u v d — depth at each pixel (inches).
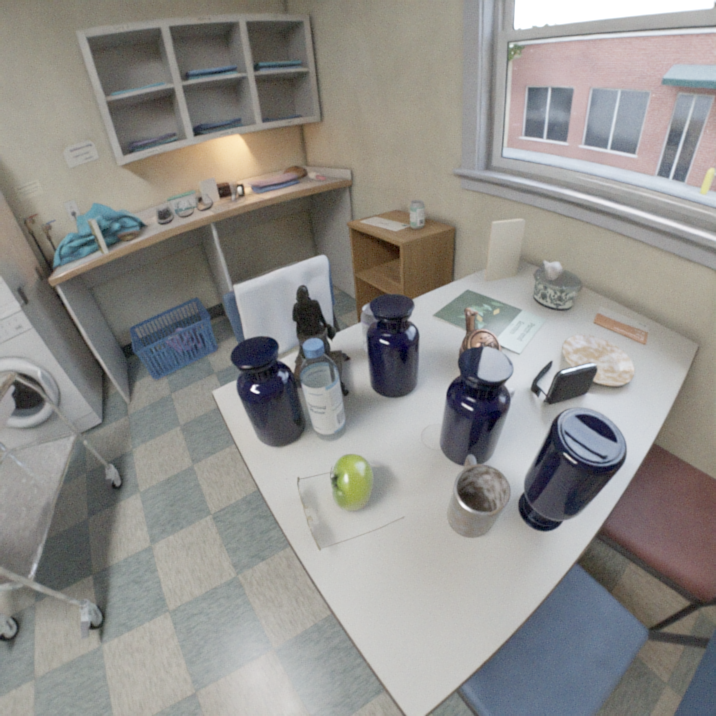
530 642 20.05
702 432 32.53
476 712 17.82
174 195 74.40
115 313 80.00
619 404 24.56
